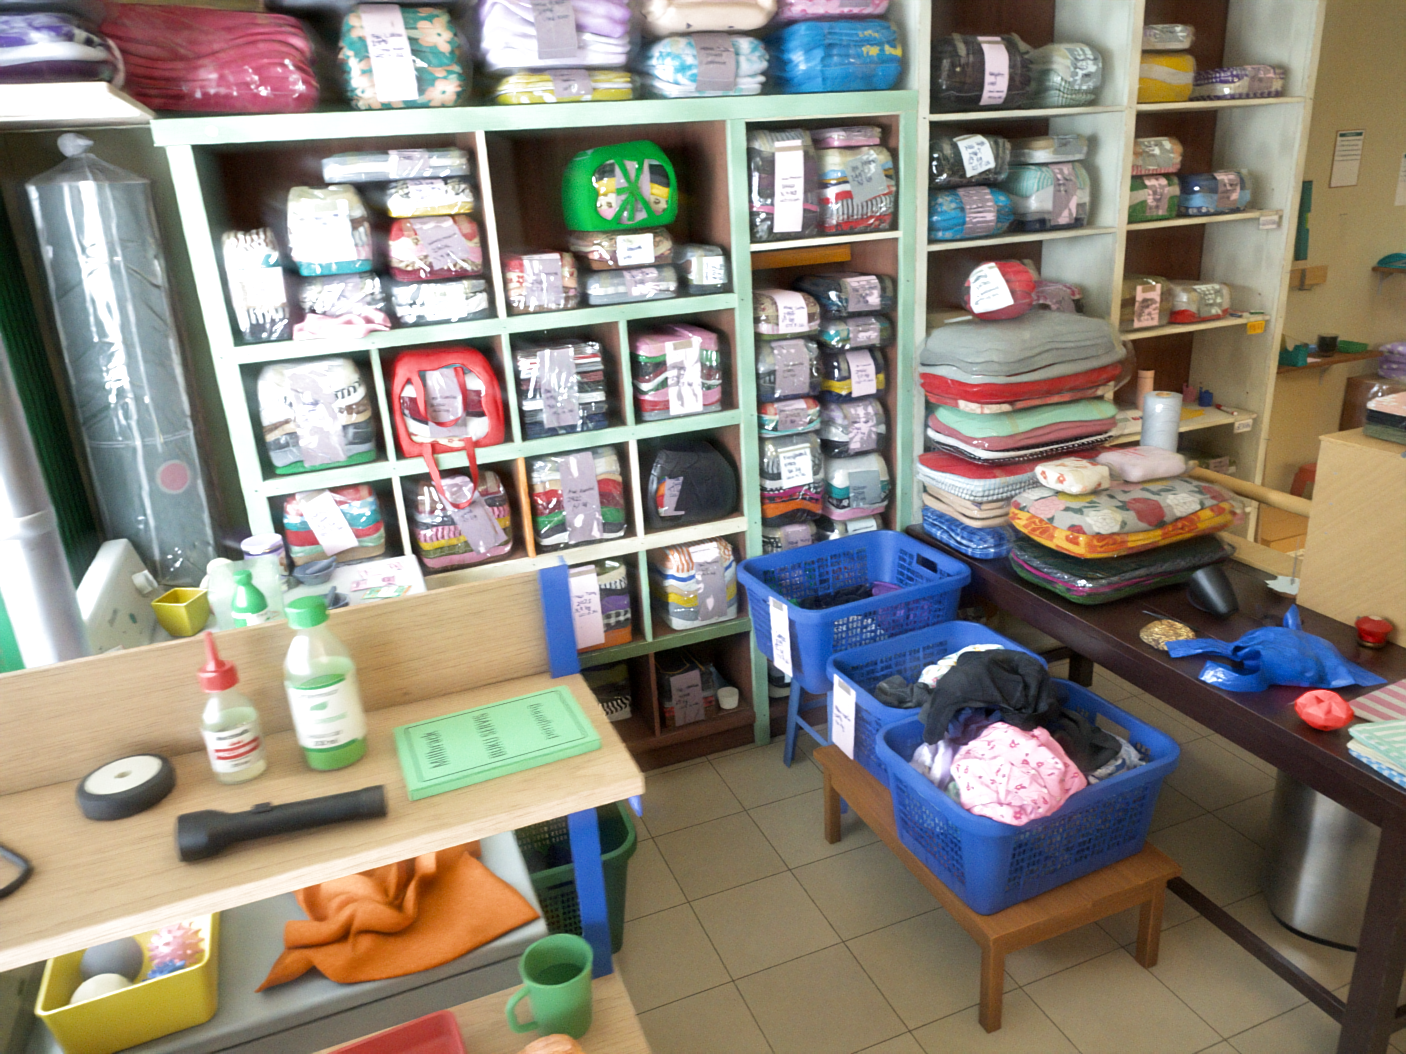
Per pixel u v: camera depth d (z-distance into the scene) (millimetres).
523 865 1420
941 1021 2241
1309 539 2437
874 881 2687
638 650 3065
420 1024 1058
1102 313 3385
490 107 2457
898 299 3060
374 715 963
